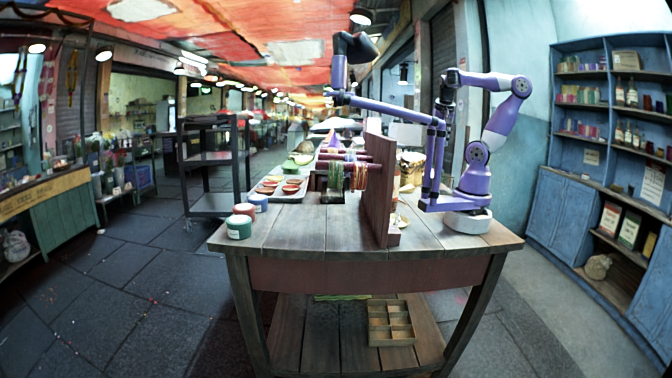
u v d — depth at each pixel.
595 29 0.847
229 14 2.777
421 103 2.839
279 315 0.984
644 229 0.591
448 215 0.643
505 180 1.861
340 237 0.583
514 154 1.796
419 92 2.822
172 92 7.742
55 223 1.206
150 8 1.893
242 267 0.568
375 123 1.602
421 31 2.580
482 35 1.503
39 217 0.995
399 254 0.525
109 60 2.501
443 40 2.285
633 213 0.687
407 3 2.787
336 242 0.559
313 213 0.727
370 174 0.687
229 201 2.417
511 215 1.953
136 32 2.606
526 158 1.803
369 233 0.607
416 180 1.057
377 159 0.590
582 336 0.675
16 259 0.650
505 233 0.583
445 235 0.591
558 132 1.654
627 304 0.569
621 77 0.710
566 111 1.573
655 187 0.510
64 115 1.901
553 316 0.944
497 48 1.549
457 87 0.590
